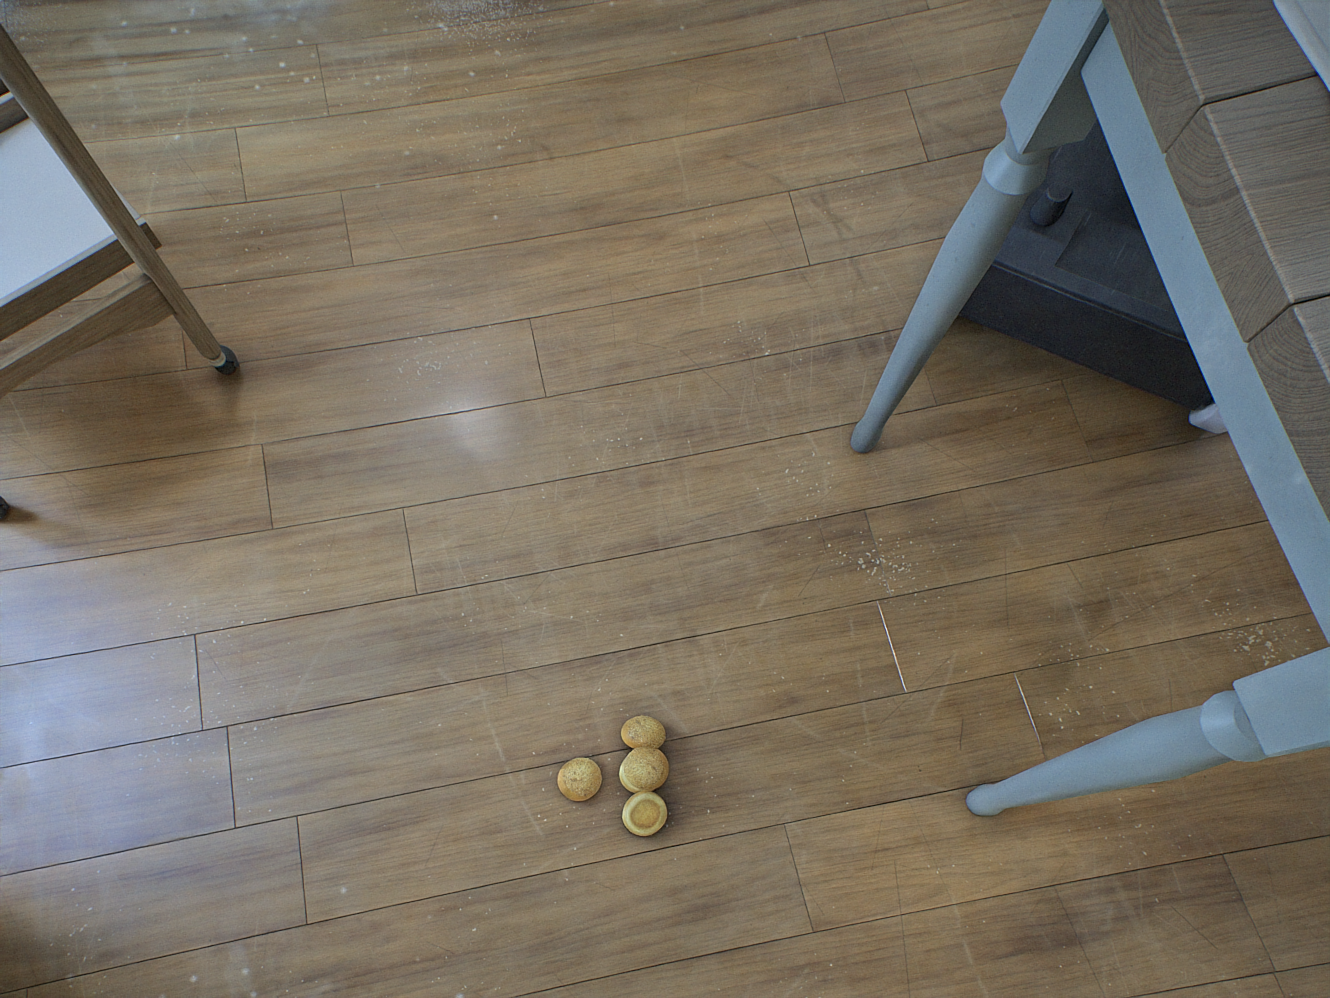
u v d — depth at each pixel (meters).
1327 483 0.574
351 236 1.578
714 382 1.498
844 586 1.392
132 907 1.250
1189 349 1.322
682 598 1.386
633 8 1.720
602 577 1.396
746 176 1.616
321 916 1.245
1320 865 1.271
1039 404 1.483
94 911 1.249
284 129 1.639
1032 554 1.407
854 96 1.663
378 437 1.467
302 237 1.576
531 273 1.559
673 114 1.654
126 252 1.256
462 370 1.504
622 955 1.230
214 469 1.447
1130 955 1.235
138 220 1.242
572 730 1.324
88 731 1.322
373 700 1.337
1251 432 0.702
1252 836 1.282
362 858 1.268
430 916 1.245
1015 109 0.895
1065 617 1.376
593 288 1.551
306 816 1.286
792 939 1.237
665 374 1.503
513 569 1.400
